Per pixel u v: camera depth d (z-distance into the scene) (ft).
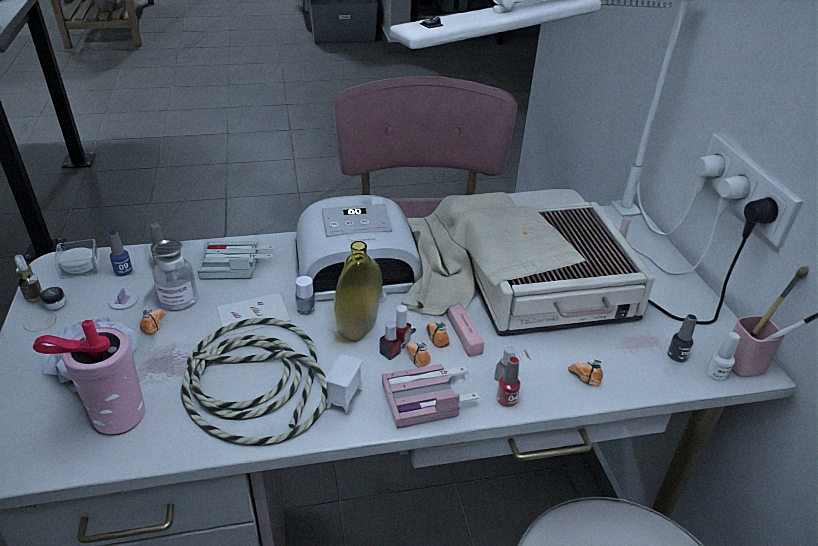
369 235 3.653
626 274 3.471
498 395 3.135
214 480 2.984
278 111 11.385
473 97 5.692
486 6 14.355
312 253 3.592
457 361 3.368
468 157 5.964
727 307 3.767
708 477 4.207
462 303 3.656
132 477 2.789
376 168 6.000
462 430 3.029
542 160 6.341
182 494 3.000
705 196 3.963
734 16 3.586
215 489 3.024
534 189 6.609
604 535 3.457
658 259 4.108
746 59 3.525
